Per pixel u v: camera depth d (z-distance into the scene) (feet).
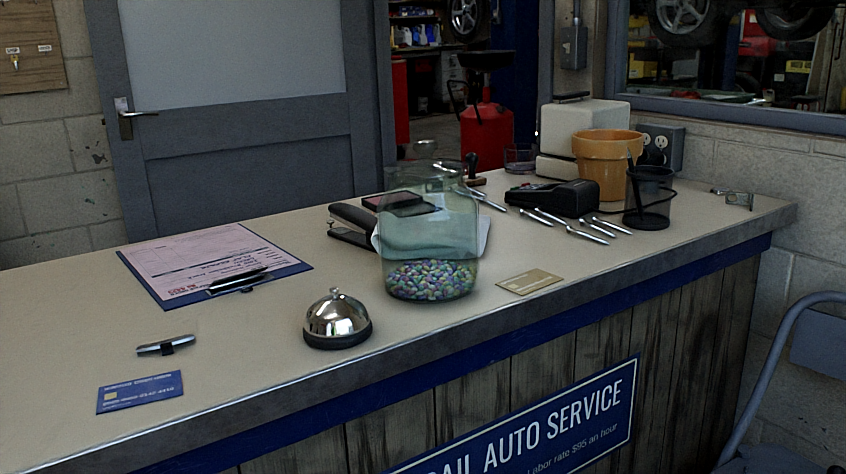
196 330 2.569
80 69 7.119
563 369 3.300
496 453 3.174
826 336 3.728
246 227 3.877
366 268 3.150
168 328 2.595
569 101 4.693
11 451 1.837
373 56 8.391
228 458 2.263
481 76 29.691
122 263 3.356
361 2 7.946
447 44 29.059
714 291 3.966
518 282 2.893
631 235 3.455
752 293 4.266
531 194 3.928
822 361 3.780
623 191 4.074
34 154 7.081
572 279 2.914
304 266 3.183
